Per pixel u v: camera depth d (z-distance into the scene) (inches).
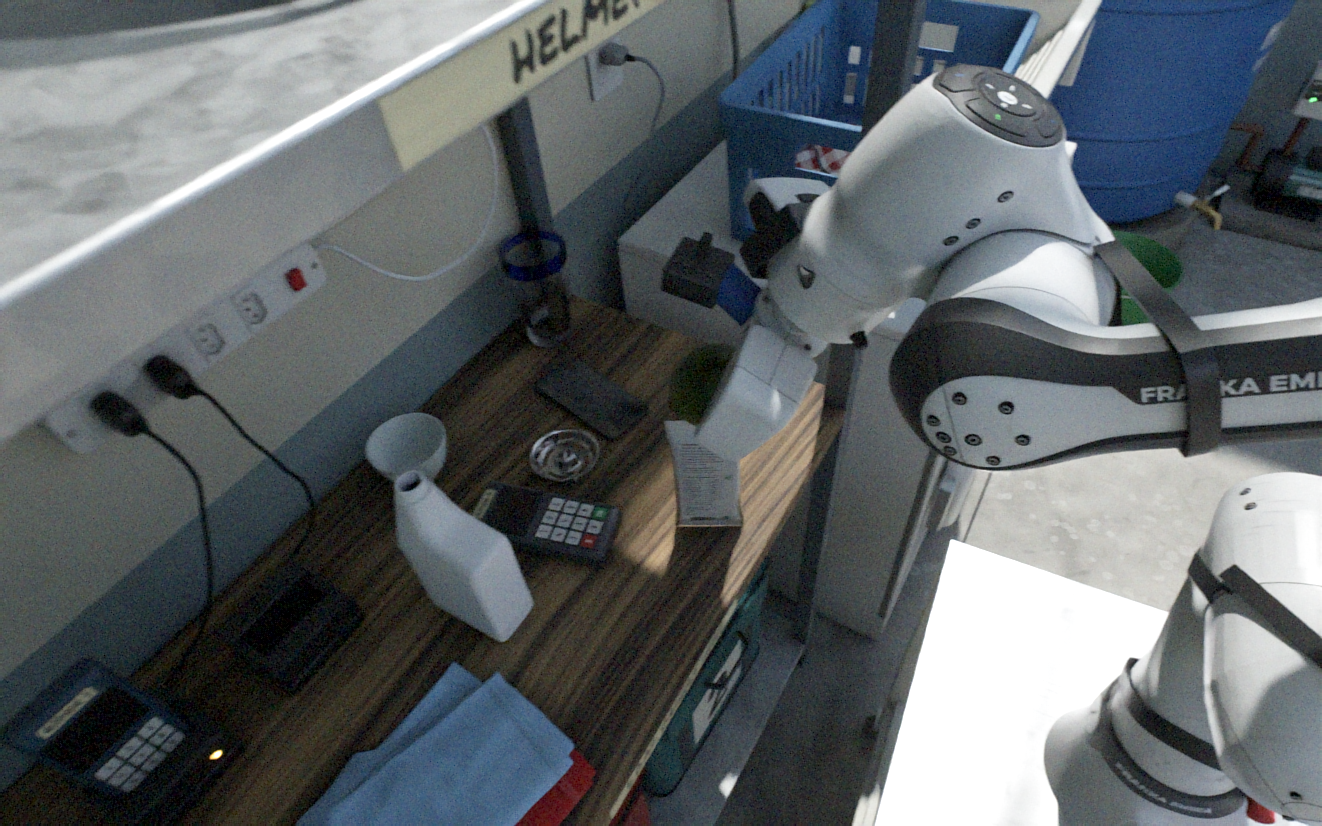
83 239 6.23
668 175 53.95
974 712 32.36
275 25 9.25
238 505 32.03
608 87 43.60
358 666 30.00
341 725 28.45
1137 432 13.97
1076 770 28.89
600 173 46.53
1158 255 81.82
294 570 30.27
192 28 9.29
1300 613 18.97
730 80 57.01
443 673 29.67
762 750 57.21
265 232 7.46
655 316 48.52
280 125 7.46
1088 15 64.28
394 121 8.30
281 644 28.65
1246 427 13.19
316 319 32.11
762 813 54.31
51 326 6.13
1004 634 34.66
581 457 36.70
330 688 29.44
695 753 52.79
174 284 6.87
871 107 26.80
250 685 29.65
